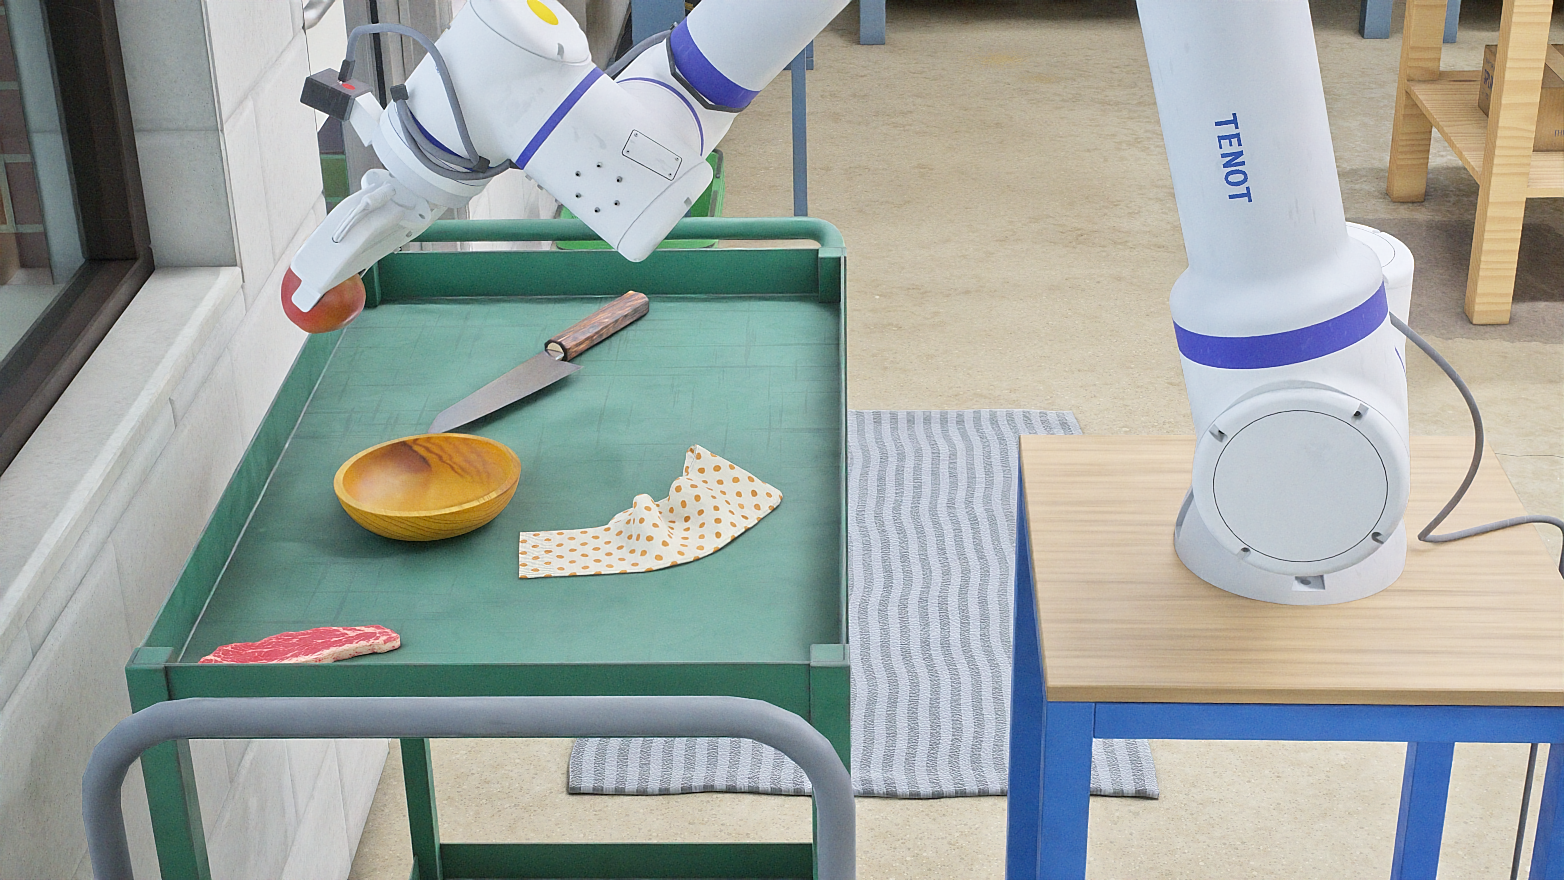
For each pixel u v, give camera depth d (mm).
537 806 2918
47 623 1736
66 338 2077
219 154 2250
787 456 1905
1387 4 6020
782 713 1400
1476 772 2948
